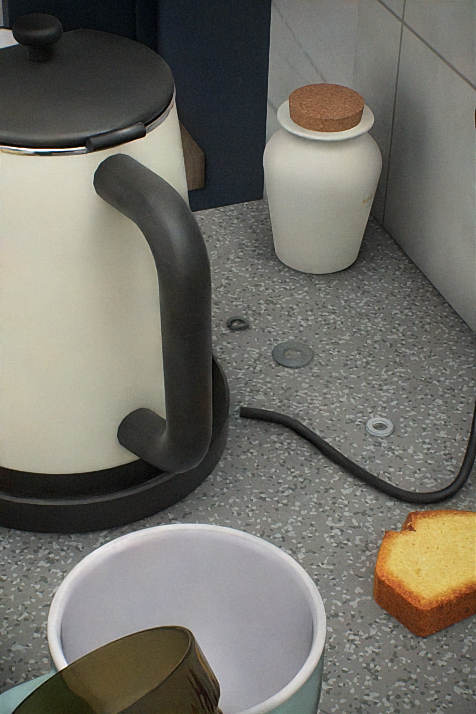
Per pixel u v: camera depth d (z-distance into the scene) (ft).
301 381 3.020
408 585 2.499
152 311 2.539
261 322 3.174
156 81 2.450
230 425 2.907
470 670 2.442
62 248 2.405
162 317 2.314
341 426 2.914
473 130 2.986
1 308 2.470
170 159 2.469
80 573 2.192
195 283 2.260
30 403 2.550
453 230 3.150
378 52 3.309
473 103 2.964
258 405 2.957
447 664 2.450
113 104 2.376
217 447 2.784
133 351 2.546
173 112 2.472
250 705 2.320
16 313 2.467
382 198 3.440
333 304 3.232
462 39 2.954
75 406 2.555
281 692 2.016
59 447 2.592
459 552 2.563
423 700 2.390
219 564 2.293
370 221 3.496
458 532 2.601
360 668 2.438
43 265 2.418
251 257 3.365
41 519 2.633
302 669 2.049
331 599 2.556
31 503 2.614
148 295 2.518
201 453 2.450
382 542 2.577
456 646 2.481
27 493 2.668
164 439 2.464
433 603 2.469
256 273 3.316
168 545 2.273
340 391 2.999
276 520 2.704
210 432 2.438
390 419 2.935
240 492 2.759
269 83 4.007
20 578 2.574
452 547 2.571
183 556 2.290
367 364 3.070
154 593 2.322
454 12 2.961
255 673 2.338
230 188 6.556
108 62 2.474
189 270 2.249
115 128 2.343
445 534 2.596
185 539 2.270
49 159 2.331
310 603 2.158
